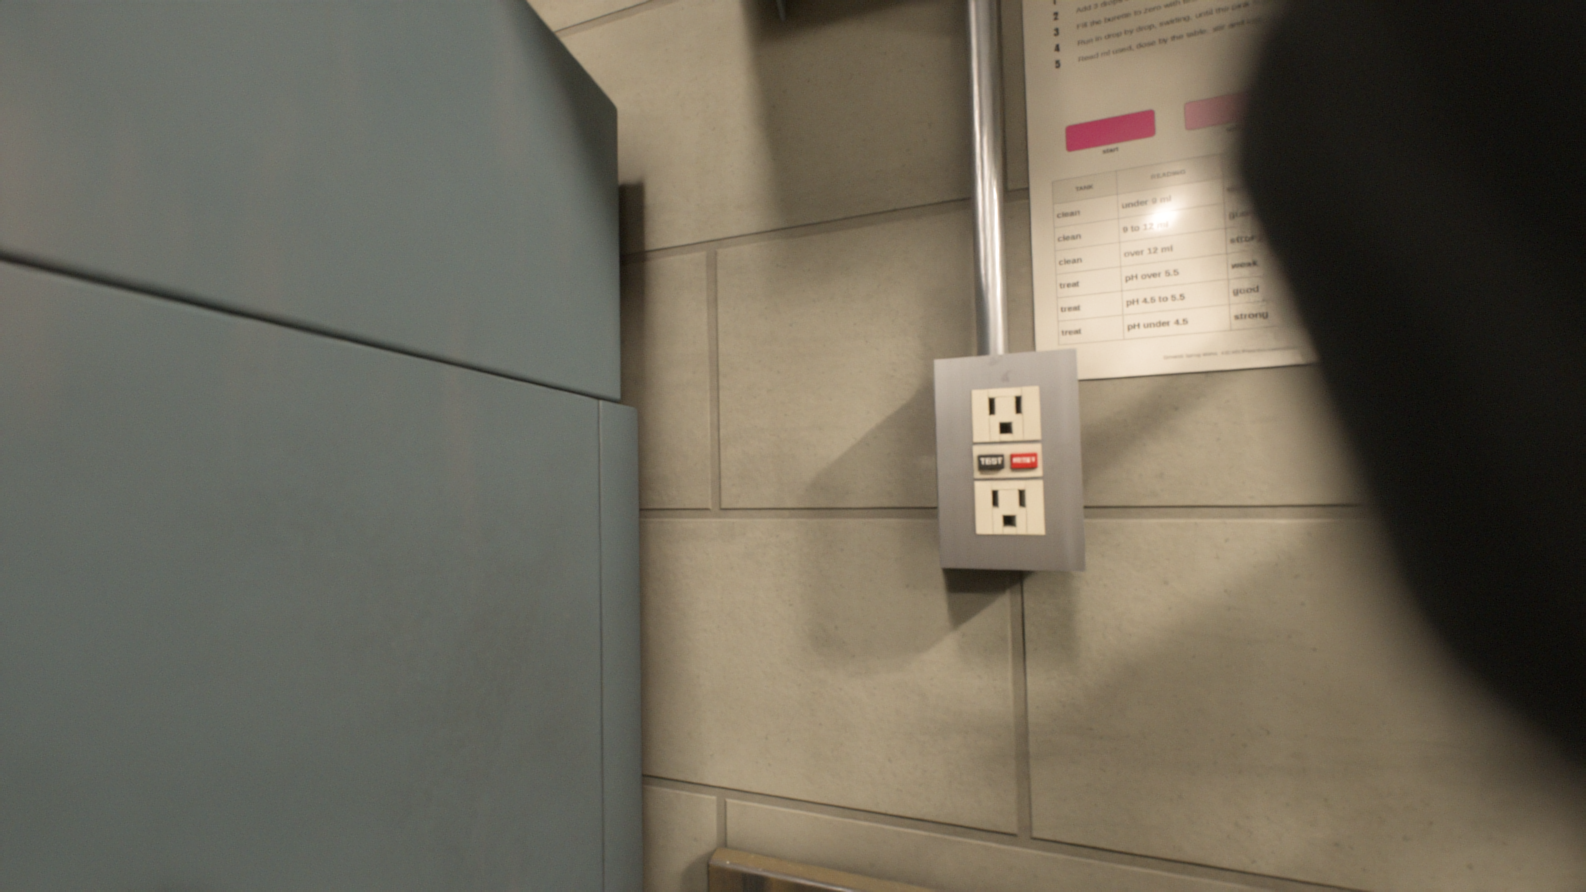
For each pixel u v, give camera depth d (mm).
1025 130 309
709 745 356
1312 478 265
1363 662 257
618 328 346
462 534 226
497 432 246
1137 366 287
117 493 130
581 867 294
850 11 342
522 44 270
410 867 199
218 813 147
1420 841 249
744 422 355
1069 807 292
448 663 218
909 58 330
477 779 230
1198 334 280
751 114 360
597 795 310
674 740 363
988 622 307
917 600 319
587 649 305
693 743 359
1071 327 297
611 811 322
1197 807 275
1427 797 249
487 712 236
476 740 230
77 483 124
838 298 339
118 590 130
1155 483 284
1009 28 313
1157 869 279
